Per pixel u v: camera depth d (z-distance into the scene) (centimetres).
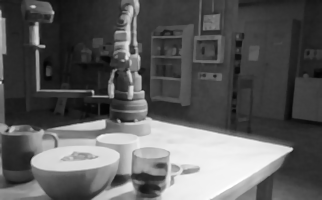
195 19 440.8
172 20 467.0
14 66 596.2
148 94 511.8
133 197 61.4
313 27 606.4
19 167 65.4
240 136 473.6
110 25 556.5
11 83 595.5
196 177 72.9
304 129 537.9
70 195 53.1
